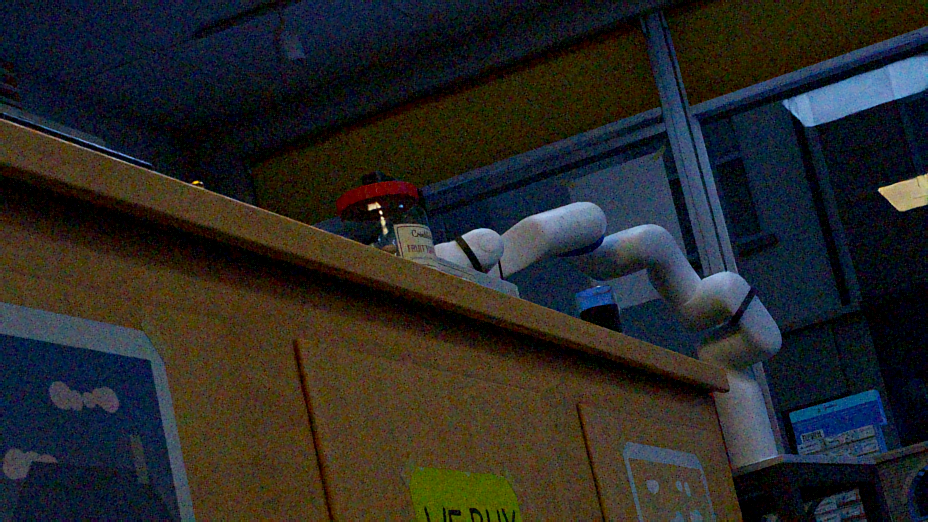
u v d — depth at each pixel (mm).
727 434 3627
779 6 5237
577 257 3568
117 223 1673
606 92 5364
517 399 2449
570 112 5390
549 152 5378
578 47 5408
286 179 5644
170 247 1747
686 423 3184
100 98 5279
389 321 2160
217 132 5688
